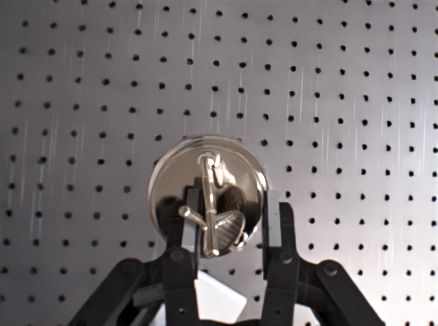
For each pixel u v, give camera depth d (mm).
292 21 626
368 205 624
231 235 290
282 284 246
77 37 585
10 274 556
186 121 597
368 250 620
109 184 579
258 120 610
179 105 597
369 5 643
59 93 577
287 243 270
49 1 583
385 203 628
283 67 620
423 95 645
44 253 563
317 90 624
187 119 597
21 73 572
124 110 587
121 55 591
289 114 617
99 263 571
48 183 569
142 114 590
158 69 596
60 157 573
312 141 619
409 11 651
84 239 570
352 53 635
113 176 580
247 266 596
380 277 620
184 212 240
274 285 245
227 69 609
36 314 557
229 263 593
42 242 563
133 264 246
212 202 266
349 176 623
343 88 630
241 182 303
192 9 613
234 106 607
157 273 251
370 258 620
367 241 621
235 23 614
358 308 240
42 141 571
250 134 608
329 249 613
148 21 599
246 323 232
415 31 655
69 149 575
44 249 563
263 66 616
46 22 581
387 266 622
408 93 643
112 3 602
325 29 632
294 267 253
